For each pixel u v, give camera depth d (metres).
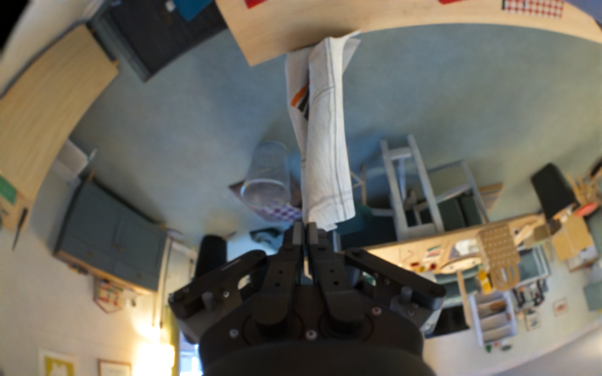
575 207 1.712
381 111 1.301
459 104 1.272
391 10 0.268
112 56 0.583
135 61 0.618
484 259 1.070
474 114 1.342
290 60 0.299
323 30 0.291
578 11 0.196
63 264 0.905
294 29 0.282
